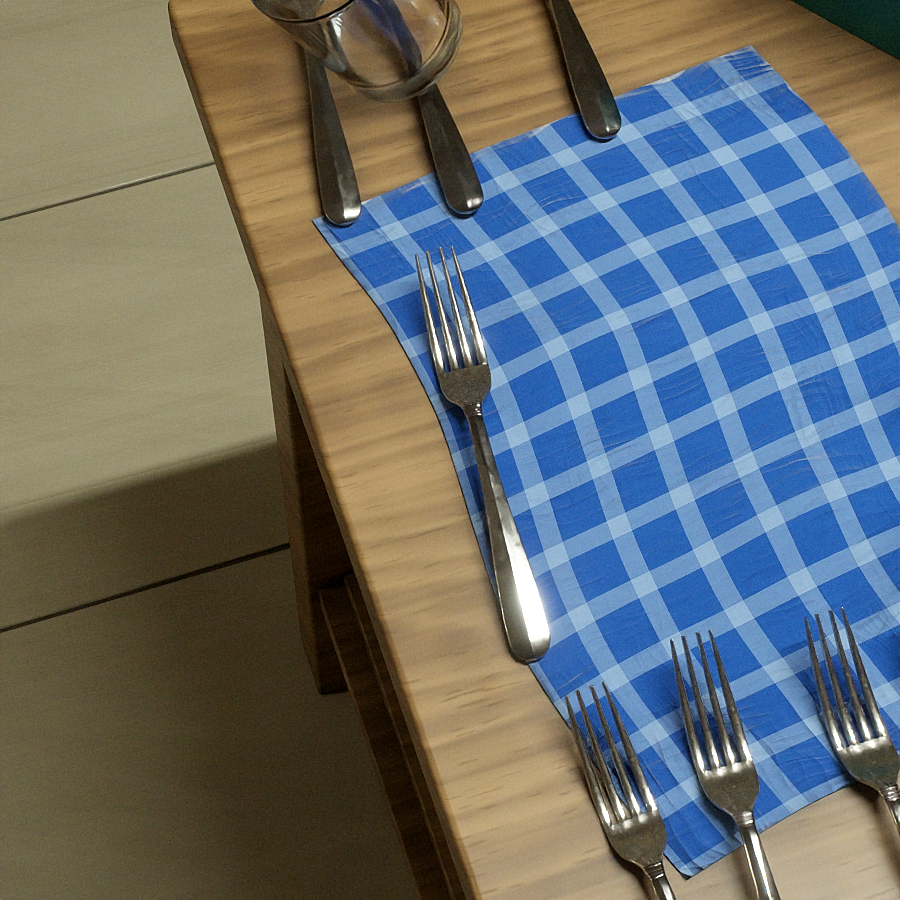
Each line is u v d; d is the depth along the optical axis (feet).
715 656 3.165
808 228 3.579
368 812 5.987
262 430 6.505
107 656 6.179
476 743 3.182
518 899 3.080
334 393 3.435
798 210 3.594
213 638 6.208
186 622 6.229
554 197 3.599
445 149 3.590
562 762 3.171
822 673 3.234
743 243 3.566
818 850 3.118
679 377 3.451
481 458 3.320
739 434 3.409
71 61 7.094
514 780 3.158
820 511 3.324
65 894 5.874
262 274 3.535
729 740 3.159
